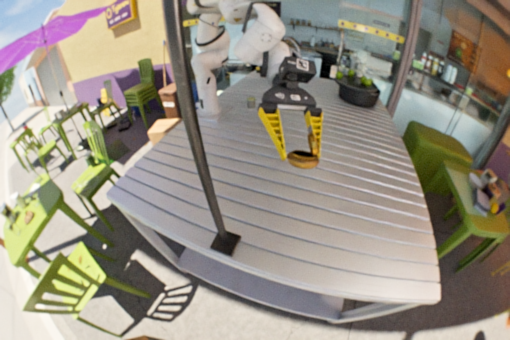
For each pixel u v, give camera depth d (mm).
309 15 3375
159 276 1134
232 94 1143
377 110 1046
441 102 1728
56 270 381
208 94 837
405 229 454
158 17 1895
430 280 313
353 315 641
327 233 458
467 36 1742
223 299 1055
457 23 1686
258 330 905
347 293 345
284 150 341
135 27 2065
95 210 1181
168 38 136
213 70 3917
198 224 481
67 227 1302
